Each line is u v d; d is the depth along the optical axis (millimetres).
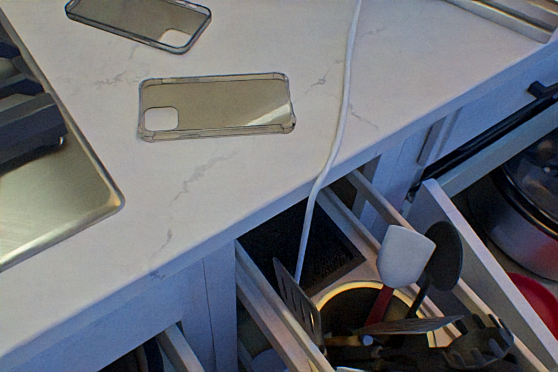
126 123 521
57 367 502
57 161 482
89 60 566
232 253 610
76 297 420
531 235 1155
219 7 627
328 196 802
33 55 566
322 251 760
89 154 489
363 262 747
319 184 497
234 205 476
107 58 570
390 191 786
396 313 753
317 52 594
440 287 630
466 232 728
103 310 437
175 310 572
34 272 430
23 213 450
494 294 702
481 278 717
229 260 618
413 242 628
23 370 468
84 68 559
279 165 504
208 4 629
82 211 455
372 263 749
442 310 859
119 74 558
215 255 587
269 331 682
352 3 646
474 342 620
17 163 478
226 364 899
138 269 437
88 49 576
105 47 579
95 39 585
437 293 855
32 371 479
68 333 429
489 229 1255
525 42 624
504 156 1077
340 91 562
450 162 1016
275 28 612
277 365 864
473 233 728
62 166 479
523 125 1049
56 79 548
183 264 464
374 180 716
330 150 517
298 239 766
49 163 480
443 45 613
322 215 783
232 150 511
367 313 795
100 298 423
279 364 865
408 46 608
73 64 562
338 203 790
